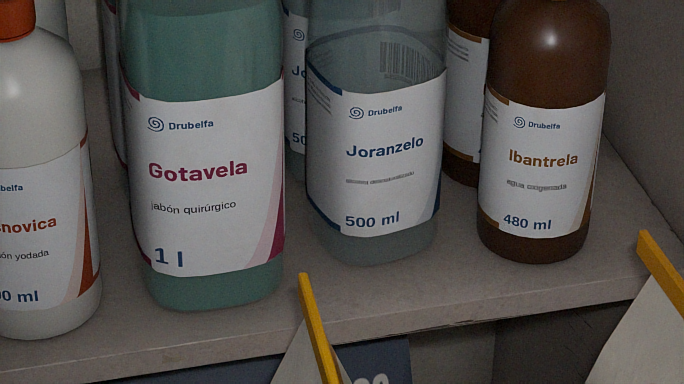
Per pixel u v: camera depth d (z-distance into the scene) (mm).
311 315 709
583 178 910
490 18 930
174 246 867
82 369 867
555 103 871
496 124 897
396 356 1020
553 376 1231
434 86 881
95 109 1077
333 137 890
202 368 991
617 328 773
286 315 897
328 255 944
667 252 950
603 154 1039
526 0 865
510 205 916
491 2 924
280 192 875
